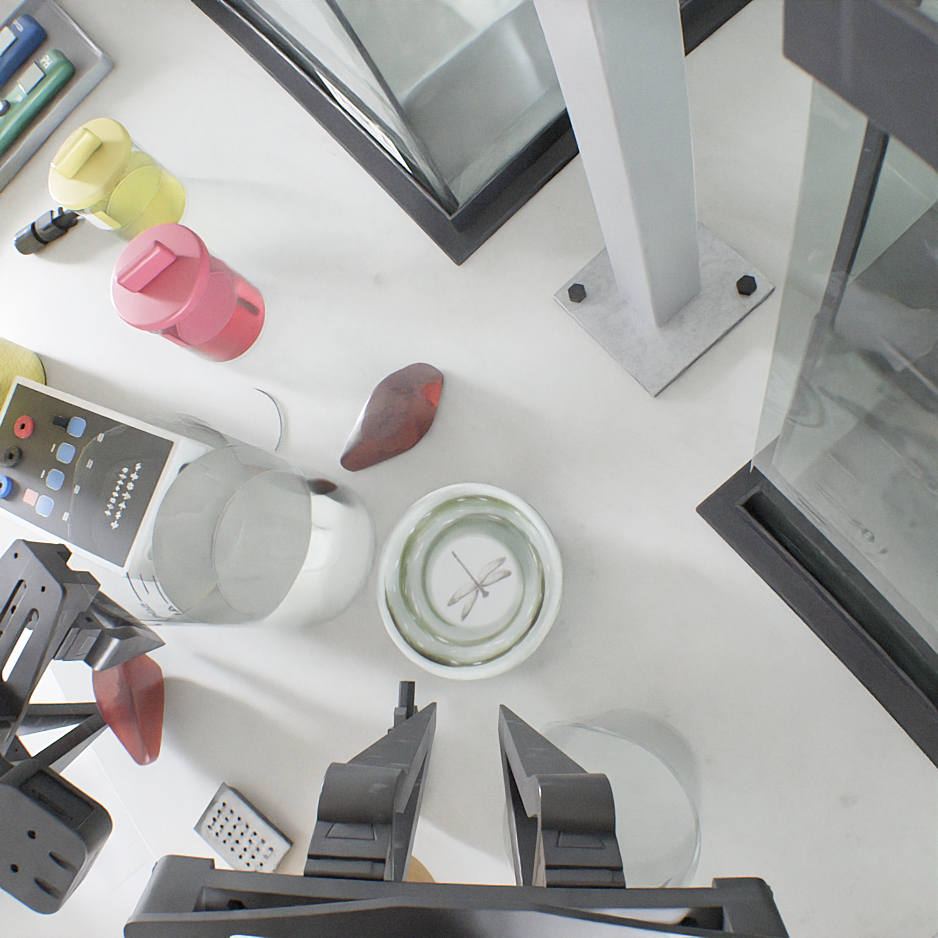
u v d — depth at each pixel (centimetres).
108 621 40.2
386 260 45.7
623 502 38.6
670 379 38.8
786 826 33.5
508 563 38.8
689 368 39.1
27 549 33.3
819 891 32.5
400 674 40.1
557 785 20.1
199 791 42.1
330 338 45.7
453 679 39.3
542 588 37.6
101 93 56.6
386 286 45.4
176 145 52.7
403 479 42.4
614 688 36.9
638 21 20.7
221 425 46.7
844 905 32.0
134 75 55.9
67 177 45.1
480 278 43.7
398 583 39.6
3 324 54.2
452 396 42.6
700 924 17.5
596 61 21.5
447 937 15.7
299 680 41.7
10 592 33.3
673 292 37.1
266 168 49.9
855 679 34.0
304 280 47.1
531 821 23.6
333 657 41.4
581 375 40.7
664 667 36.5
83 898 49.4
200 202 50.9
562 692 37.6
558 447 40.2
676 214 31.1
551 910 15.7
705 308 39.0
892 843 32.0
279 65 50.8
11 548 33.7
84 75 55.5
